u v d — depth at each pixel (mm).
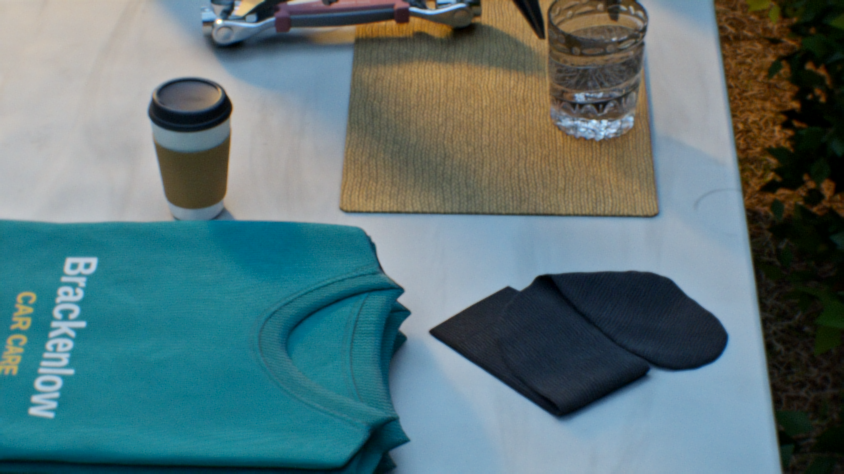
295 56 2087
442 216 1886
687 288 1808
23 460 1559
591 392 1689
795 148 2797
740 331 1764
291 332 1676
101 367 1632
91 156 1955
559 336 1750
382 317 1692
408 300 1794
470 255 1842
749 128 3382
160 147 1833
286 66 2073
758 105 3435
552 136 1978
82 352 1649
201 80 1850
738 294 1802
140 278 1716
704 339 1752
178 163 1833
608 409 1689
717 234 1867
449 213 1888
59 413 1589
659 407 1691
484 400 1697
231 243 1752
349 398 1612
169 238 1751
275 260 1739
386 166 1940
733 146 1974
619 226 1876
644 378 1718
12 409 1594
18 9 2156
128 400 1602
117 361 1637
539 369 1717
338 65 2075
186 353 1643
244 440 1567
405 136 1977
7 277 1717
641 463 1641
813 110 2904
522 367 1719
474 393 1703
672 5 2166
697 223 1880
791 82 2990
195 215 1868
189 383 1617
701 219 1884
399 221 1880
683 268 1830
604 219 1884
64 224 1762
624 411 1687
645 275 1799
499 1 2165
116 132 1985
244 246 1750
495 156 1953
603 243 1857
